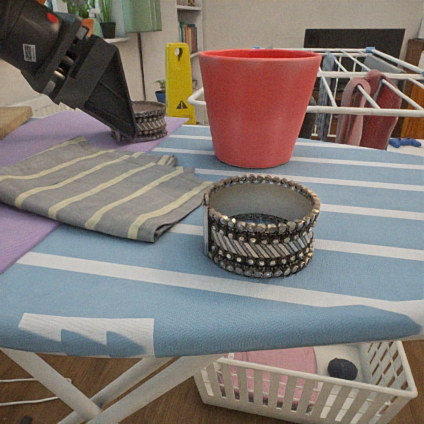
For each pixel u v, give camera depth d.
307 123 0.874
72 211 0.232
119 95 0.353
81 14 1.832
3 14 0.251
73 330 0.161
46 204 0.237
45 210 0.235
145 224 0.217
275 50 0.351
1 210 0.253
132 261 0.203
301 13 2.915
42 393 1.092
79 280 0.188
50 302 0.174
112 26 2.114
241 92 0.282
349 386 0.833
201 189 0.282
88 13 1.843
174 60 1.718
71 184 0.270
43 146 0.382
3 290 0.182
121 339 0.160
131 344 0.160
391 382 1.116
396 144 1.823
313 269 0.195
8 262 0.199
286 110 0.292
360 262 0.200
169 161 0.328
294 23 2.960
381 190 0.283
